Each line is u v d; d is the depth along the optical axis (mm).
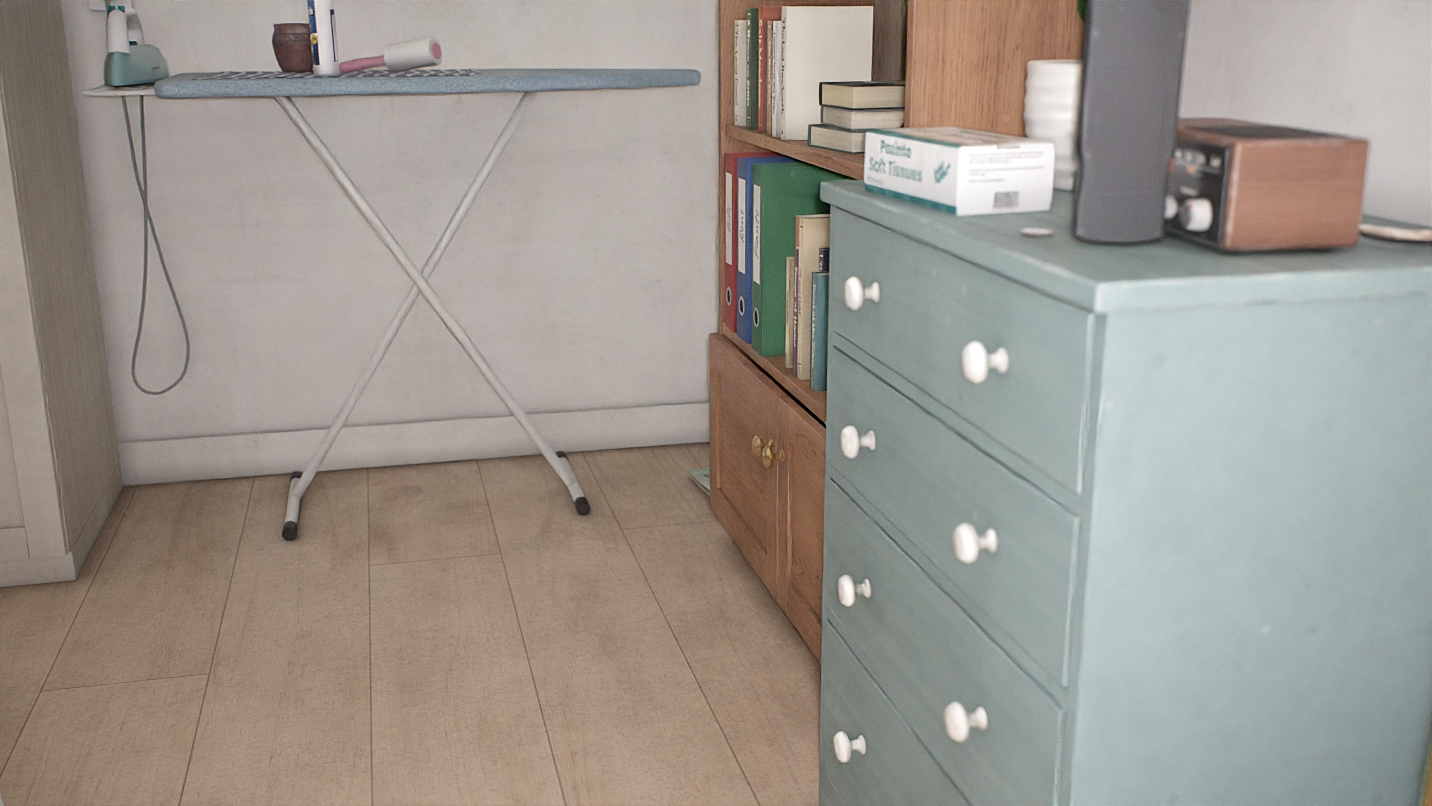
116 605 2414
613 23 3010
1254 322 1004
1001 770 1202
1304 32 1378
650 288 3190
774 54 2178
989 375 1170
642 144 3096
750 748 1938
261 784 1852
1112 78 1081
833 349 1572
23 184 2343
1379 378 1043
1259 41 1448
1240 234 1059
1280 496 1051
